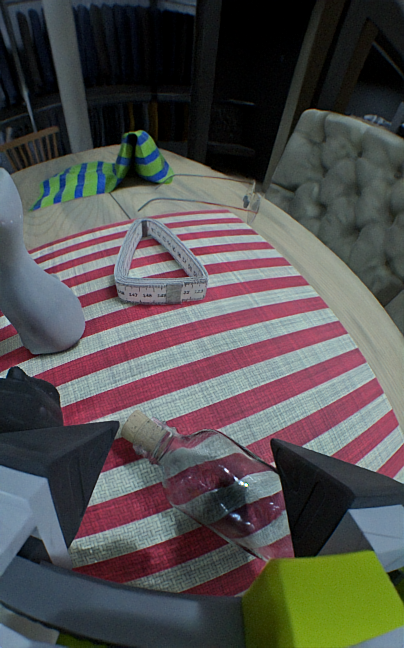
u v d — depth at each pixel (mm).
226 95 1177
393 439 121
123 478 115
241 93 1128
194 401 130
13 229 67
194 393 132
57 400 120
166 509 110
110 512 109
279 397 131
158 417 127
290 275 175
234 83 988
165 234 166
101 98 1007
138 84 887
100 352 142
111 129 1292
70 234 200
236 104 1278
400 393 135
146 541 104
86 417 127
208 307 155
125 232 195
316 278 178
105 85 860
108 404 129
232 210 224
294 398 131
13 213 62
